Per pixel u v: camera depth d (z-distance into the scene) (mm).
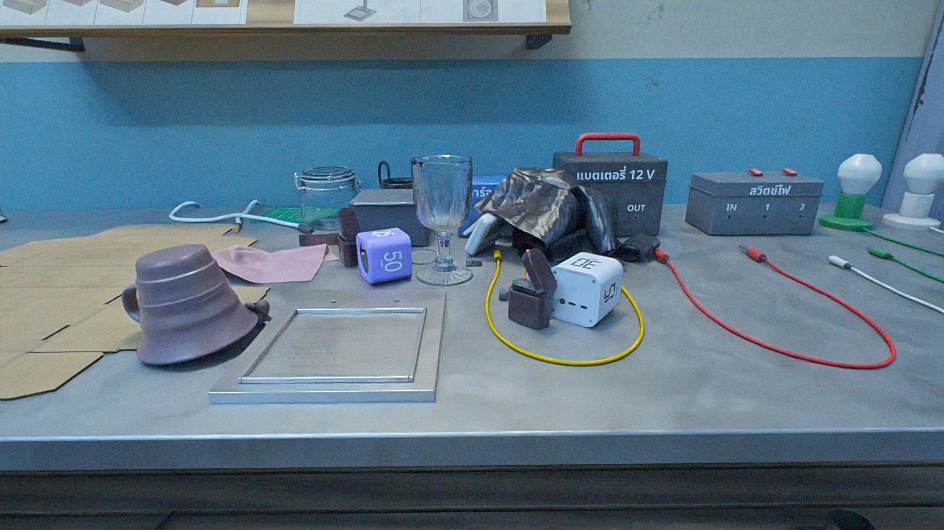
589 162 772
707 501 705
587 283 485
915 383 399
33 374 415
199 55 968
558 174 765
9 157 1034
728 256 713
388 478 752
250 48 965
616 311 535
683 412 365
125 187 1058
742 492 721
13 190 1058
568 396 385
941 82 917
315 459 349
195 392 393
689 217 886
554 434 344
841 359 436
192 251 437
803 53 976
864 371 417
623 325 502
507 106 1007
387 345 445
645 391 391
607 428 348
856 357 439
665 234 827
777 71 988
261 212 1003
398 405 375
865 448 350
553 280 487
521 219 674
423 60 975
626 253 718
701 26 958
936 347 455
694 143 1036
